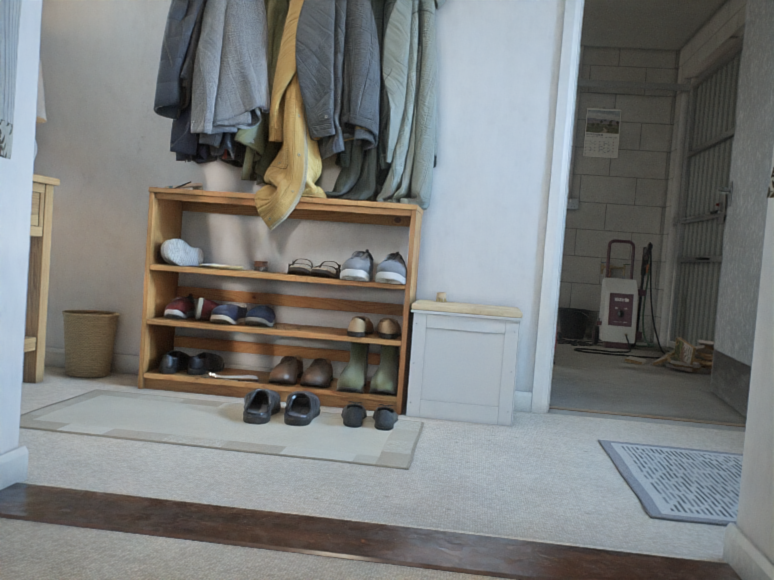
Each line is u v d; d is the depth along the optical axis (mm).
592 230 6558
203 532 1512
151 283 2919
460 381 2767
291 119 2833
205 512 1624
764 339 1505
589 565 1491
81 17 3206
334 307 3100
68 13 3211
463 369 2764
